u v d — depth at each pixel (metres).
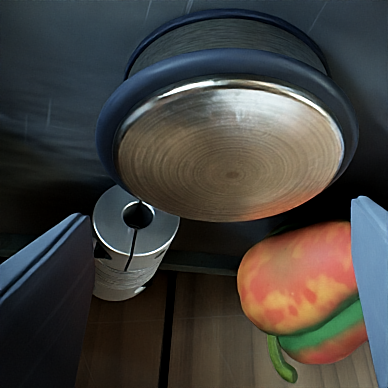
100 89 0.166
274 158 0.141
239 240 0.271
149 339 0.262
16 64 0.153
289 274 0.202
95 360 0.243
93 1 0.137
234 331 0.286
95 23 0.144
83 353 0.243
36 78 0.159
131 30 0.147
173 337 0.268
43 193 0.214
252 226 0.259
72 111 0.173
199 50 0.119
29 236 0.244
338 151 0.146
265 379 0.274
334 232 0.200
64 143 0.187
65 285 0.059
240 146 0.135
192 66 0.118
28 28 0.143
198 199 0.157
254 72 0.121
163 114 0.124
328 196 0.240
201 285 0.297
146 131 0.129
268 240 0.225
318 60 0.154
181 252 0.275
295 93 0.125
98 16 0.142
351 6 0.147
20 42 0.147
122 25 0.145
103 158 0.145
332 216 0.221
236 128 0.129
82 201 0.222
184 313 0.280
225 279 0.307
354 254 0.072
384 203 0.251
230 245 0.275
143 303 0.274
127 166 0.141
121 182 0.156
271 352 0.237
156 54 0.137
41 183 0.207
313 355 0.210
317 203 0.245
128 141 0.132
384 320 0.058
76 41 0.148
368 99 0.183
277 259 0.209
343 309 0.200
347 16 0.150
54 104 0.169
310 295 0.195
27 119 0.174
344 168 0.162
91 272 0.069
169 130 0.128
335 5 0.146
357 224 0.069
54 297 0.056
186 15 0.142
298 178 0.153
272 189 0.156
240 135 0.131
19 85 0.161
